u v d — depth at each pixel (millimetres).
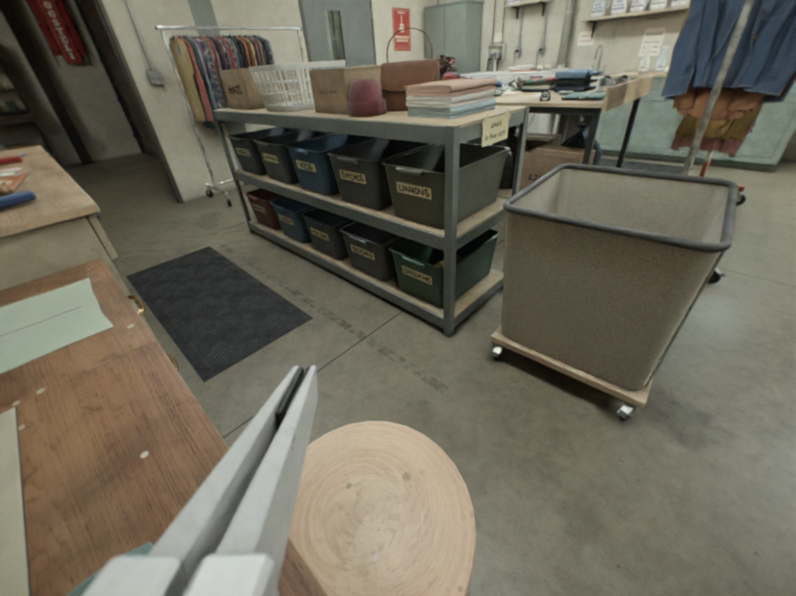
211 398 1488
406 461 567
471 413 1340
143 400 533
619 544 957
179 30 3397
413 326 1806
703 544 944
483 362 1560
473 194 1569
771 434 1192
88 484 426
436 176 1387
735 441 1179
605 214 1559
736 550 929
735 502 1025
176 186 3801
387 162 1590
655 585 879
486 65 5523
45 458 460
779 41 1508
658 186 1393
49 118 5824
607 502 1047
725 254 2206
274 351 1713
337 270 2229
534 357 1407
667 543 951
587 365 1284
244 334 1829
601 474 1117
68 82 5852
